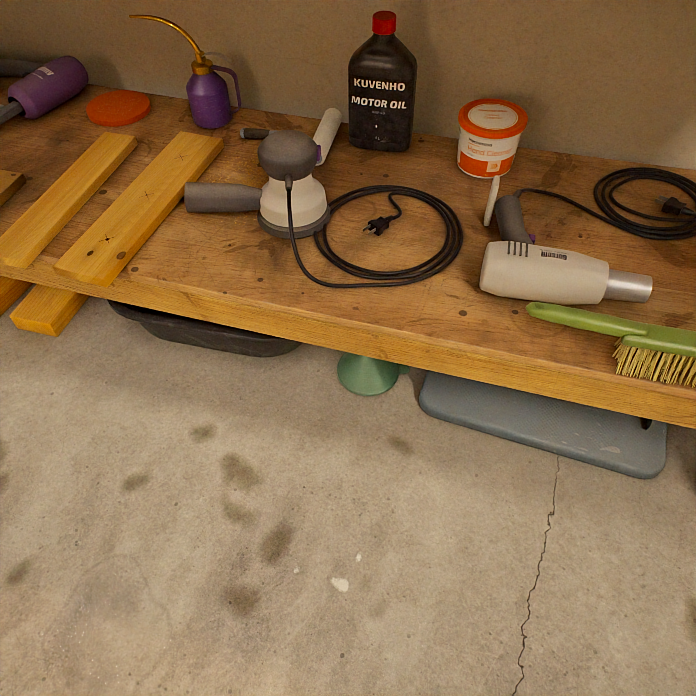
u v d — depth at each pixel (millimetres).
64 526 925
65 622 836
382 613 835
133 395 1080
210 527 918
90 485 968
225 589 859
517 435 985
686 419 821
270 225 975
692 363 796
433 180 1067
